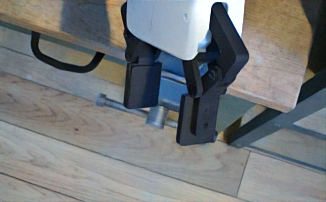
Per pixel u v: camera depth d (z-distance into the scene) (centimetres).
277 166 162.5
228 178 161.3
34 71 148.2
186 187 160.4
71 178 159.2
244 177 161.6
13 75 149.0
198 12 42.0
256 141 153.2
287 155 153.0
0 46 149.0
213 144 162.6
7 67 148.1
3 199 157.4
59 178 159.1
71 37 75.9
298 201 161.2
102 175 159.8
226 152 162.4
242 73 75.6
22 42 149.3
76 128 161.5
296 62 76.2
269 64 76.0
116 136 161.7
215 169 161.5
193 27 42.3
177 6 43.1
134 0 48.2
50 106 162.1
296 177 162.3
